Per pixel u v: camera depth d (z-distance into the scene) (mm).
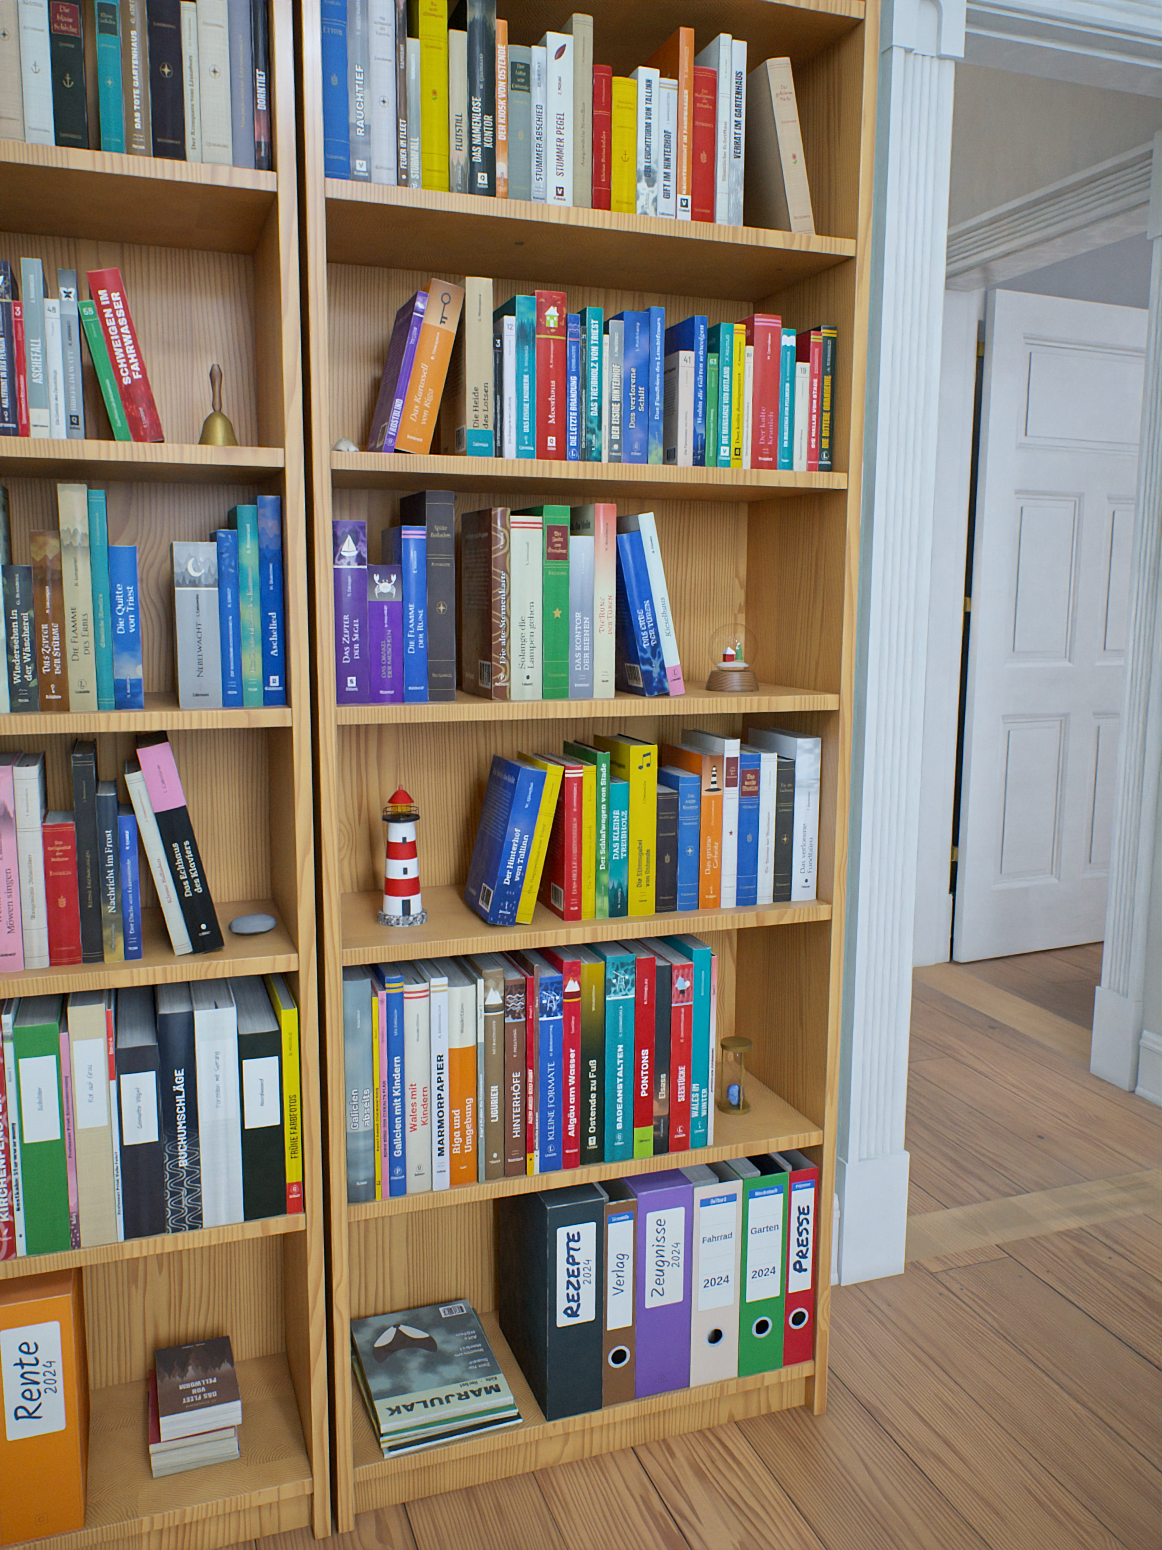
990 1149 2887
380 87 1498
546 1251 1763
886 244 2047
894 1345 2135
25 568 1435
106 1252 1543
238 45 1438
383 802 1889
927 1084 3263
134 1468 1697
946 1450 1876
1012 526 4152
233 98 1446
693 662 2032
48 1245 1523
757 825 1815
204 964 1535
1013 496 4128
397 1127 1658
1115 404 4269
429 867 1928
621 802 1732
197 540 1746
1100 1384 2034
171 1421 1684
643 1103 1778
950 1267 2383
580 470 1610
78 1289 1679
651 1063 1774
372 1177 1659
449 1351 1890
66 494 1438
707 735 1831
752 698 1742
